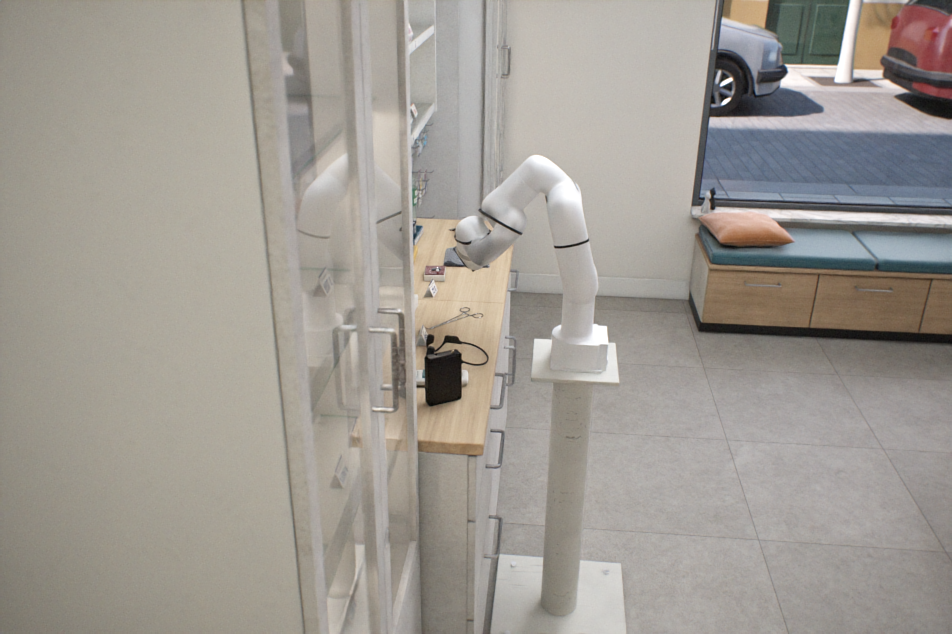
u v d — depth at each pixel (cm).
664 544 280.5
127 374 85.3
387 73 125.5
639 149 432.0
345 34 99.3
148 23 70.7
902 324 409.4
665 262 455.8
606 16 407.2
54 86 73.7
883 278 400.7
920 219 433.8
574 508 233.9
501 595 256.8
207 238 78.4
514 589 259.2
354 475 115.7
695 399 365.9
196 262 79.5
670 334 423.3
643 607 254.7
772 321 414.7
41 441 89.8
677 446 333.0
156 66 72.2
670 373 386.7
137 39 71.4
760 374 386.8
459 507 180.2
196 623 98.7
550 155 437.4
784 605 256.0
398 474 152.9
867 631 247.0
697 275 436.2
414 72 281.2
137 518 93.0
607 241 453.8
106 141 75.3
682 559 274.0
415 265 261.6
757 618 251.1
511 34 414.4
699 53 410.4
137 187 76.9
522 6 408.7
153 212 77.8
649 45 410.9
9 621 101.3
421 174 365.5
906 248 412.2
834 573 268.9
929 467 322.0
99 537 94.6
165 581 96.4
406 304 152.9
